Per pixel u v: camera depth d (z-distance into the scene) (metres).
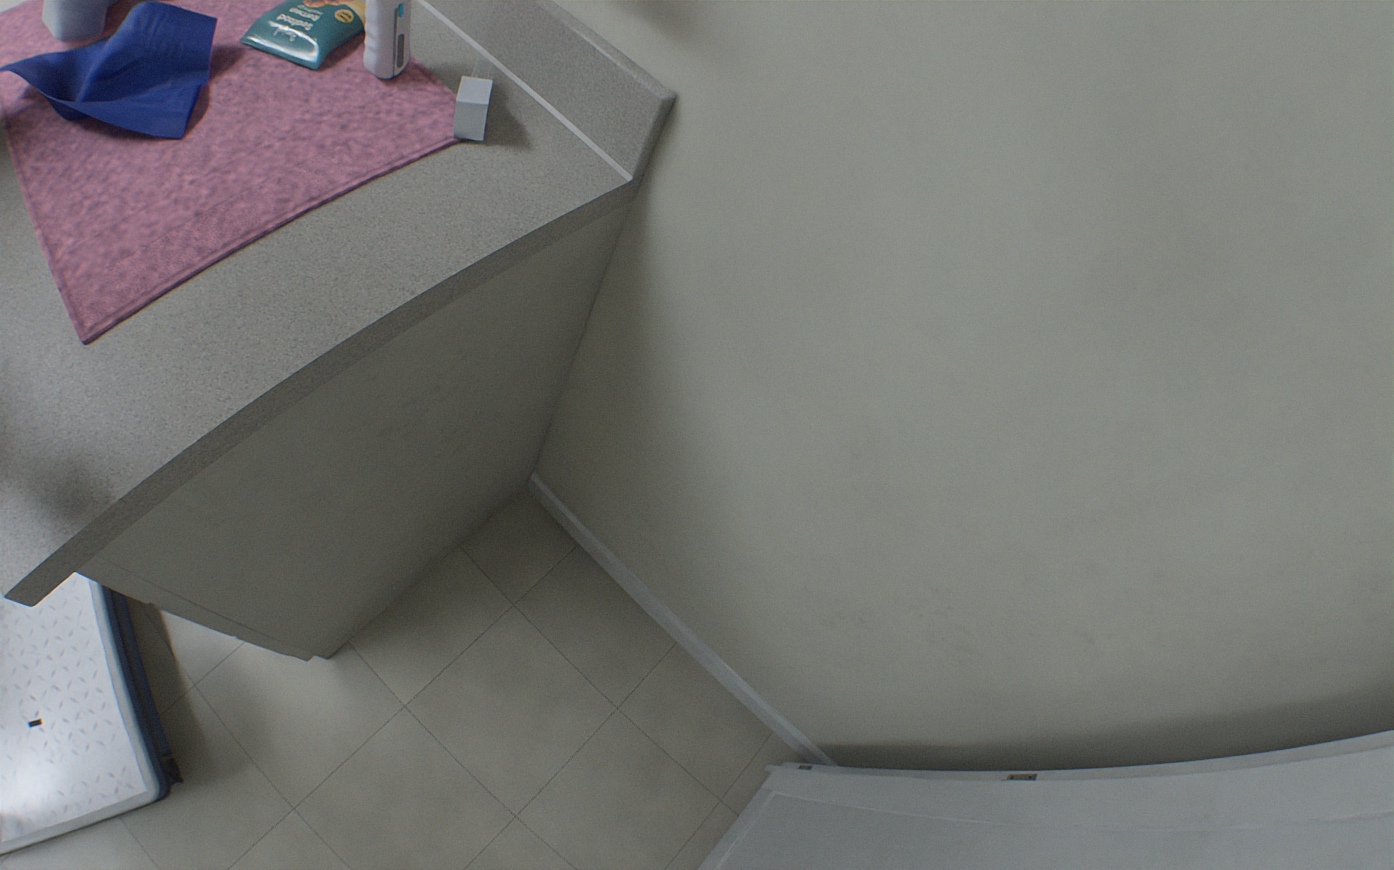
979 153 0.380
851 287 0.519
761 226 0.542
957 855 0.584
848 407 0.604
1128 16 0.267
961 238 0.427
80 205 0.352
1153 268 0.343
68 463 0.289
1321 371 0.290
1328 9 0.188
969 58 0.345
